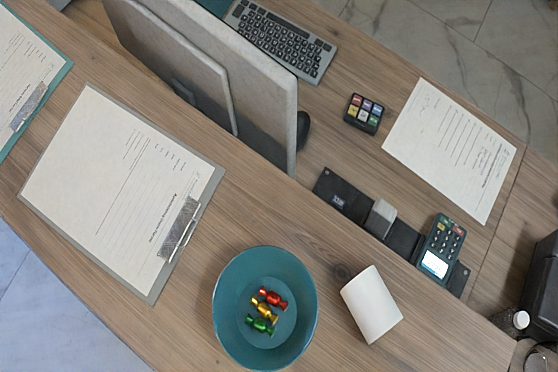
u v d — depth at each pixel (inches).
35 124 32.15
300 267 27.20
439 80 80.74
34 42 34.24
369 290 26.08
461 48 82.88
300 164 44.33
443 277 39.40
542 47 83.33
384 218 35.70
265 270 28.34
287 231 29.69
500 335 27.55
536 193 43.34
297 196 30.38
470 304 40.21
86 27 49.52
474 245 41.86
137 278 28.64
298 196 30.38
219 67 31.07
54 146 31.43
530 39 83.83
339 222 29.85
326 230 29.69
